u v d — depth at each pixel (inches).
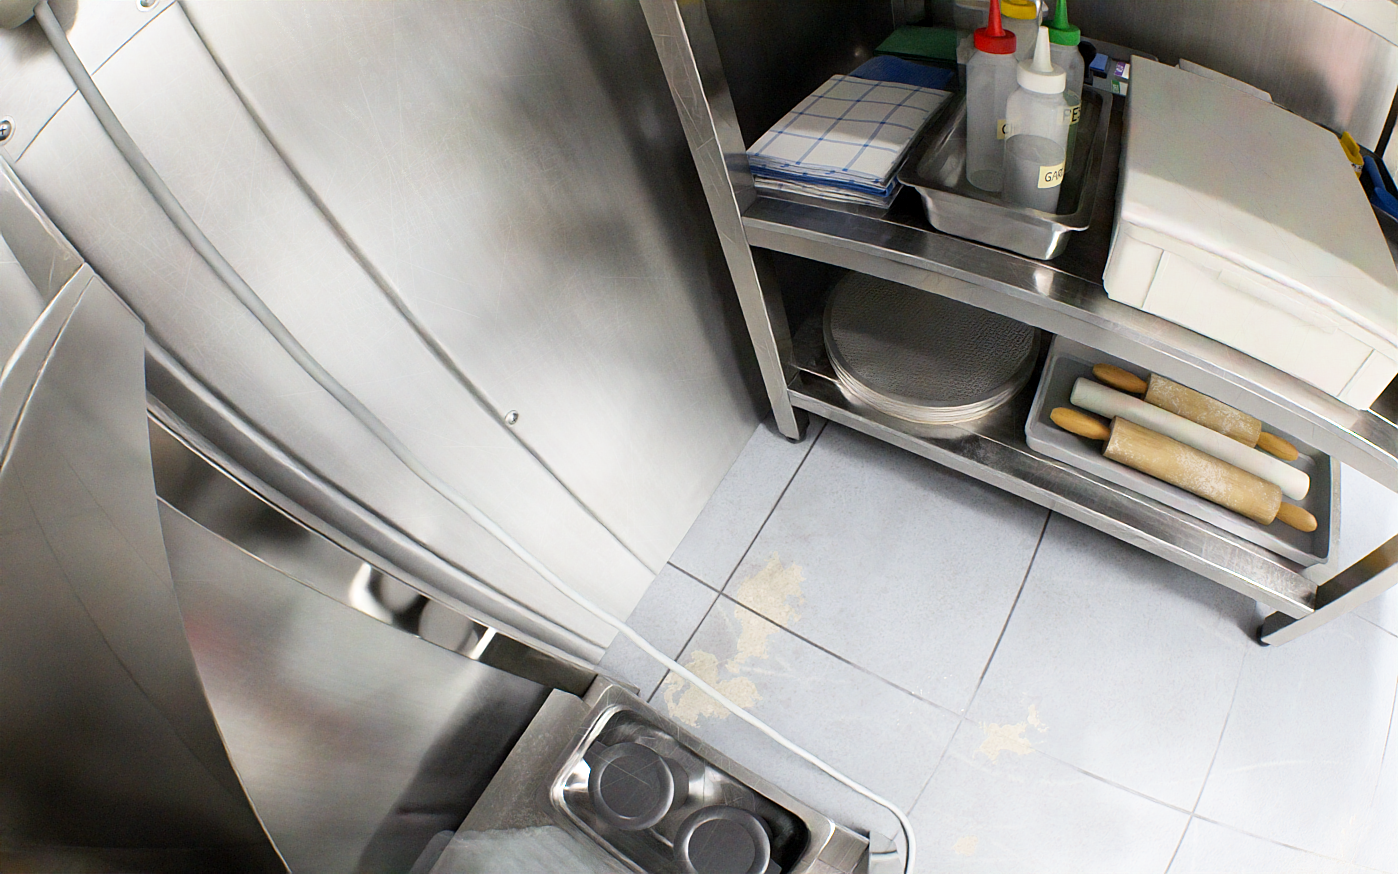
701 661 32.17
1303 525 18.95
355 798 18.97
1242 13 18.39
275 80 9.20
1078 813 22.18
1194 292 13.61
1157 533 22.97
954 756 25.95
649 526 32.76
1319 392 12.35
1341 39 13.91
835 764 27.31
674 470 32.84
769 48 24.93
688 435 32.74
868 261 20.88
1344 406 11.76
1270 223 11.83
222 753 2.06
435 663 21.66
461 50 13.27
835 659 30.49
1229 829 18.13
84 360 3.90
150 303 8.68
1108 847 20.52
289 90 9.68
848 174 20.34
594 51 17.21
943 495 34.13
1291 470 20.36
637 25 18.08
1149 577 27.70
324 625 16.28
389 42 11.31
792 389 32.70
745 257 24.90
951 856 22.98
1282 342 12.28
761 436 39.56
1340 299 9.81
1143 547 24.04
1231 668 23.07
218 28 7.11
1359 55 13.54
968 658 28.61
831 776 26.99
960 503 33.57
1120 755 23.09
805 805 17.81
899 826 24.64
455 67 13.42
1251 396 13.81
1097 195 19.23
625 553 31.75
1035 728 25.47
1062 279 17.32
